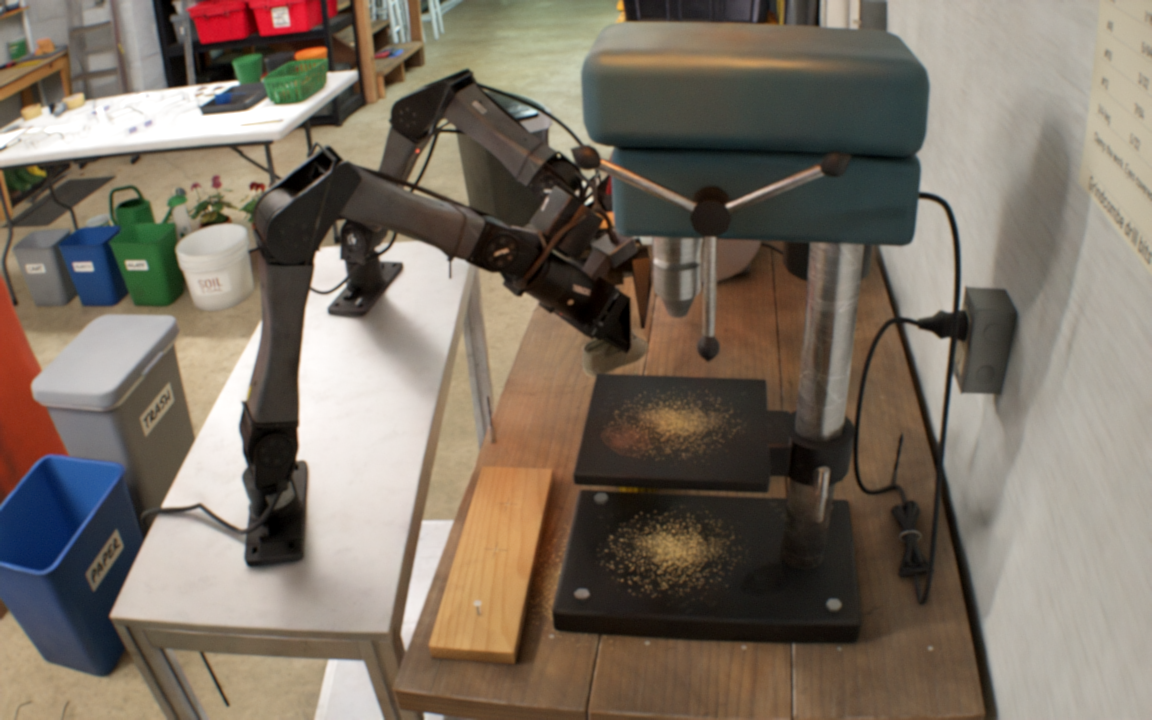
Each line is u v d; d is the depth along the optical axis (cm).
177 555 105.2
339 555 105.4
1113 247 62.0
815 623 89.1
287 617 96.7
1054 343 75.7
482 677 89.5
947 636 89.4
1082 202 68.4
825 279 78.2
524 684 88.6
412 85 618.4
